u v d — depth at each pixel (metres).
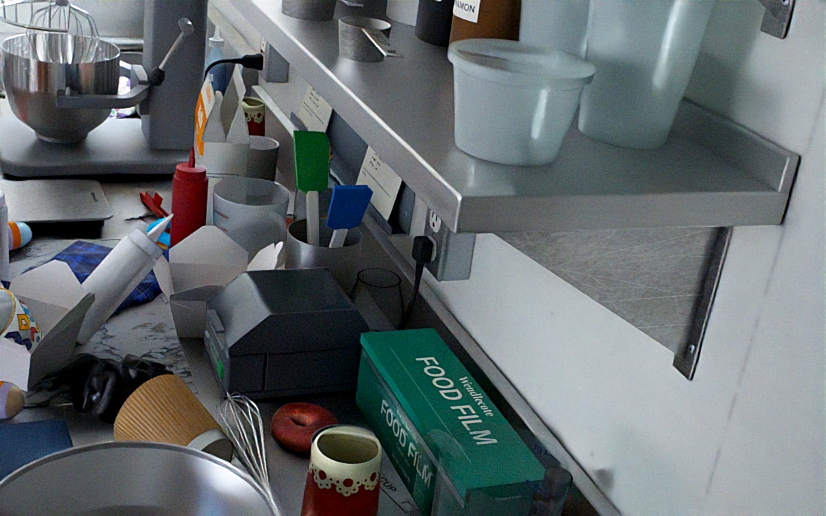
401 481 1.309
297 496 1.256
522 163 0.861
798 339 0.886
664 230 0.944
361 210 1.485
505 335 1.369
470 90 1.044
